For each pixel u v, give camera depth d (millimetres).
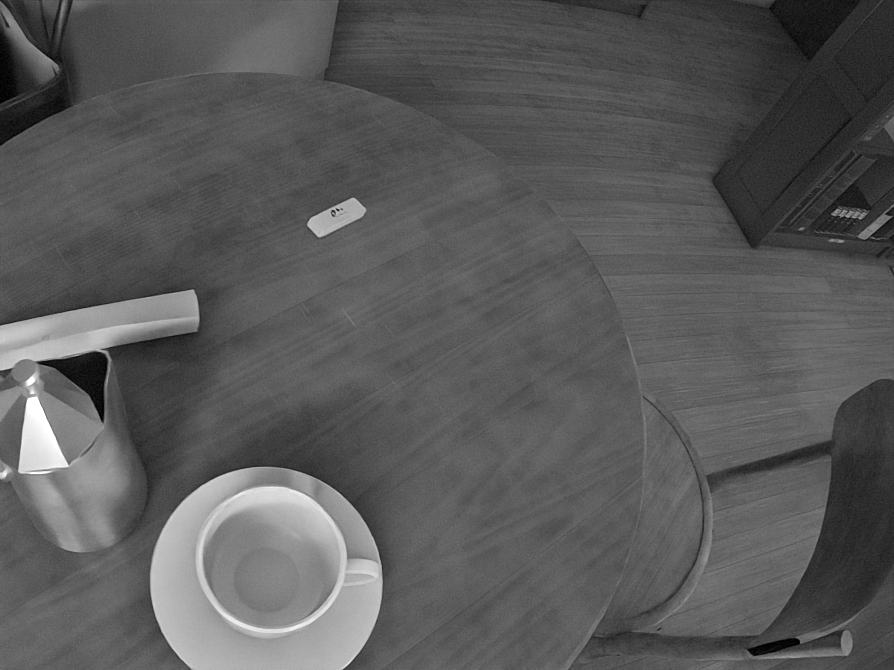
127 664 500
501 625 545
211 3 1047
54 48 628
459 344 606
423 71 1745
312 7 1304
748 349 1631
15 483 415
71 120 627
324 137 656
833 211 1607
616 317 642
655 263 1655
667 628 1385
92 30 879
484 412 591
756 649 642
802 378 1643
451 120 1694
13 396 369
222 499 523
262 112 657
